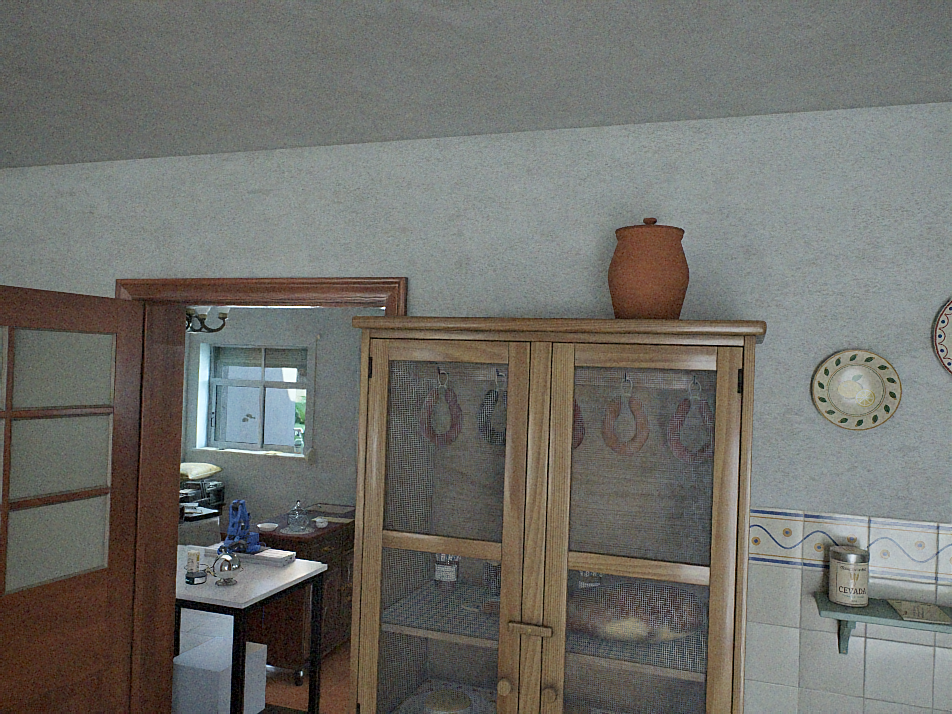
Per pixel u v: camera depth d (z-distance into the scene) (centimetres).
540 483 172.1
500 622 174.6
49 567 237.9
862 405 192.8
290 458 750.6
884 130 192.8
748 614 201.0
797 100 190.9
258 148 251.4
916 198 190.2
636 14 147.9
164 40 167.8
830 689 194.3
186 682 329.3
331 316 741.2
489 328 174.7
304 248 247.6
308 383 748.3
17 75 192.3
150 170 268.6
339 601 476.6
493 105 202.2
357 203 241.5
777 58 166.1
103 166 275.6
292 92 197.6
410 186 235.6
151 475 279.1
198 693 327.2
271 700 417.3
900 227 191.3
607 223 215.4
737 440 158.5
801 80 177.9
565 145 219.8
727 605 158.6
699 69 173.6
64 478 241.9
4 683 224.0
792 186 199.7
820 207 197.4
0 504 221.8
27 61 182.7
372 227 239.6
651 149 211.8
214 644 354.9
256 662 348.9
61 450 240.6
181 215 263.8
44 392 234.6
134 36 166.3
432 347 181.3
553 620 170.5
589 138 217.5
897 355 191.0
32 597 231.4
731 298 204.2
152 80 192.5
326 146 245.5
